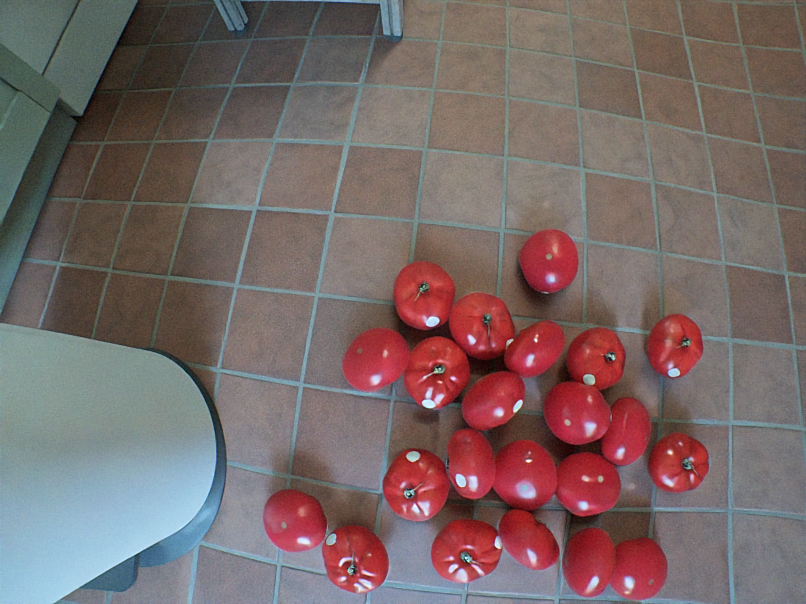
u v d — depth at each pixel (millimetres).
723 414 603
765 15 830
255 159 750
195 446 539
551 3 846
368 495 596
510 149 739
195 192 738
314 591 557
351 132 759
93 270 706
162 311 679
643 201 706
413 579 561
